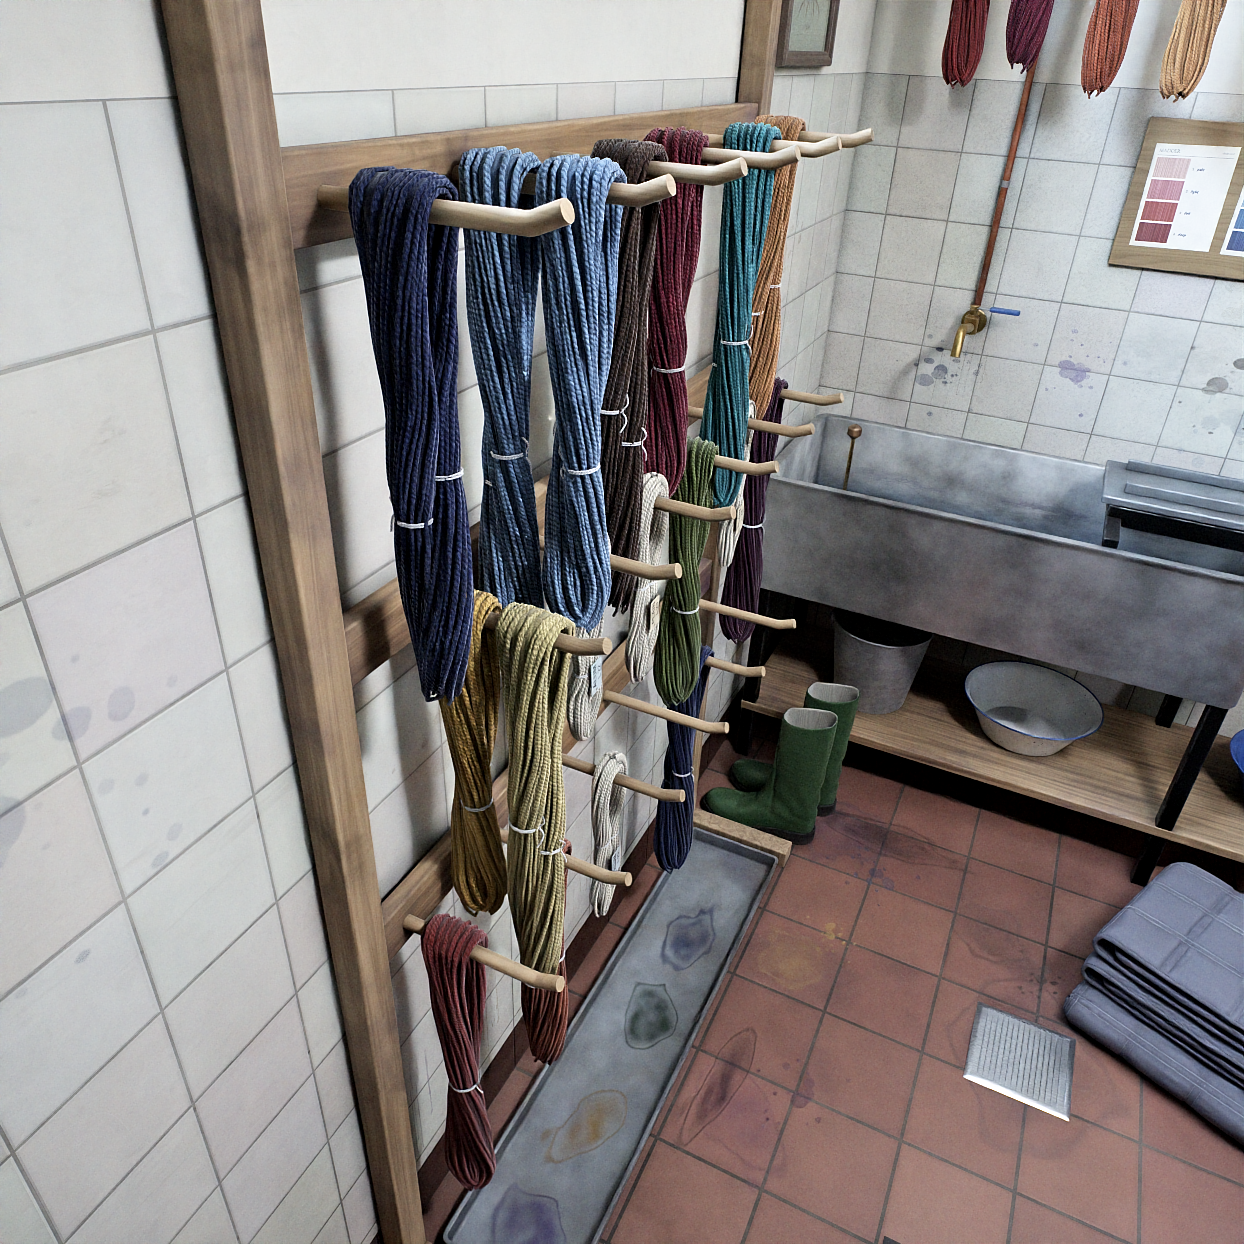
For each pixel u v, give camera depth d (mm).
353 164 775
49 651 688
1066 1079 1853
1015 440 2464
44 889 739
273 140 691
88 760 744
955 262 2334
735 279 1358
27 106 577
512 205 860
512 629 980
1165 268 2138
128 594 737
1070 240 2207
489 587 1097
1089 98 1899
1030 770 2368
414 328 742
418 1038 1412
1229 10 1907
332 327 862
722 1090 1809
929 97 2200
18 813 700
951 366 2450
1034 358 2356
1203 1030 1787
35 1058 774
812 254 2220
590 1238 1573
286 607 864
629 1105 1772
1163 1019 1833
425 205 696
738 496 1635
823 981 2030
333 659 914
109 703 748
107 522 704
